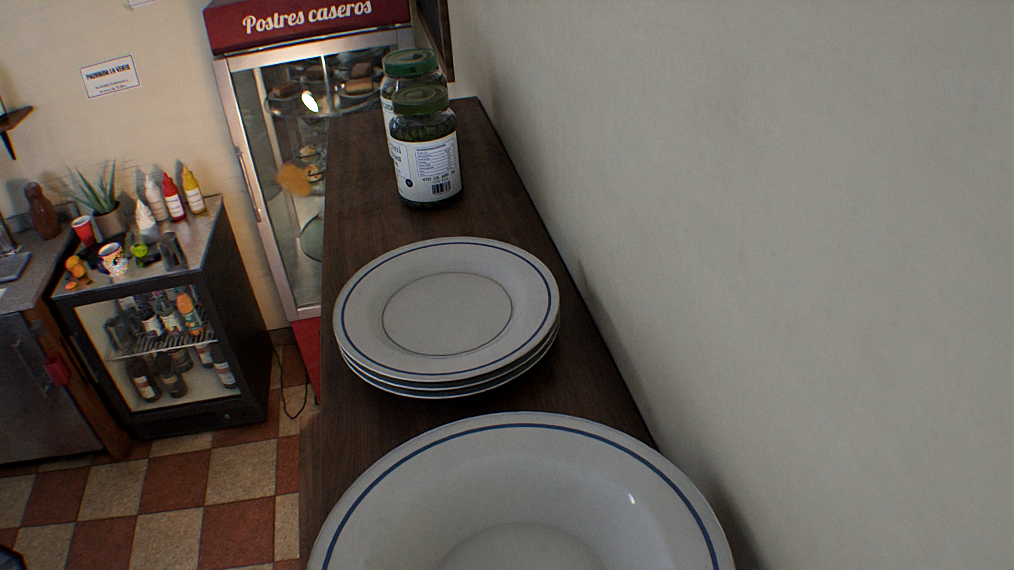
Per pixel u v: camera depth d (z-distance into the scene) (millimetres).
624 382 505
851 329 215
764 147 251
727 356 319
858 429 218
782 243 252
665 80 331
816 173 220
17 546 2110
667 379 410
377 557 323
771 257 262
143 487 2381
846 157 201
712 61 278
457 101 998
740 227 284
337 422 481
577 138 514
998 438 149
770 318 271
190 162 2430
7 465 2446
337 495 428
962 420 164
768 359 278
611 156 442
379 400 498
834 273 220
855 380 216
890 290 191
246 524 2251
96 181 2362
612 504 349
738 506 330
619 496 348
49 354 2105
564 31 491
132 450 2539
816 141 216
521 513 366
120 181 2392
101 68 2108
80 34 2011
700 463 375
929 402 178
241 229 2662
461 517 360
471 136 885
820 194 220
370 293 553
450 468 365
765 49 234
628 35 368
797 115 224
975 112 142
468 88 1105
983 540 156
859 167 195
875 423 207
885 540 205
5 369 2063
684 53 303
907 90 165
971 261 153
